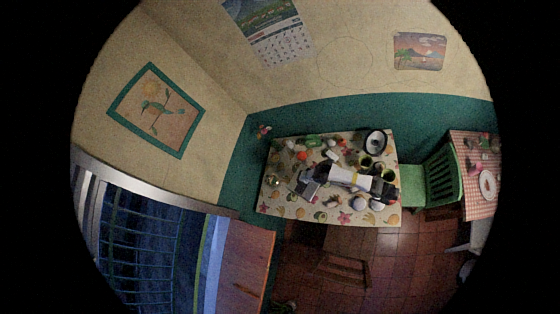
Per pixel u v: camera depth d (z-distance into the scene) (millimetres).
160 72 441
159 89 467
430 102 525
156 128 486
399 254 948
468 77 232
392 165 762
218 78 755
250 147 1133
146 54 347
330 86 702
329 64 575
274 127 1204
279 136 1330
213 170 813
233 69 685
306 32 442
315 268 656
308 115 979
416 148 967
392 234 1083
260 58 604
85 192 150
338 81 657
